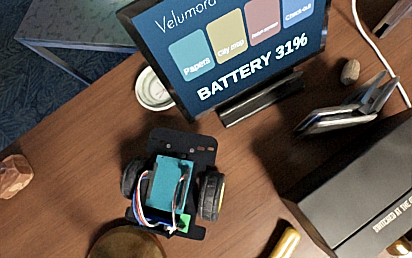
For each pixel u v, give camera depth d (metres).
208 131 0.321
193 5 0.191
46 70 1.677
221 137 0.315
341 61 0.312
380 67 0.299
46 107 1.564
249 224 0.273
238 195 0.286
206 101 0.283
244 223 0.275
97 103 0.377
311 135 0.256
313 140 0.288
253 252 0.263
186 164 0.253
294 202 0.197
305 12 0.239
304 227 0.240
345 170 0.189
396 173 0.180
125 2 0.592
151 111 0.351
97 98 0.381
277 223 0.267
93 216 0.318
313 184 0.210
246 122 0.314
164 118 0.342
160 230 0.224
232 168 0.299
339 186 0.186
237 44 0.237
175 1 0.184
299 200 0.191
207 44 0.224
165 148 0.277
